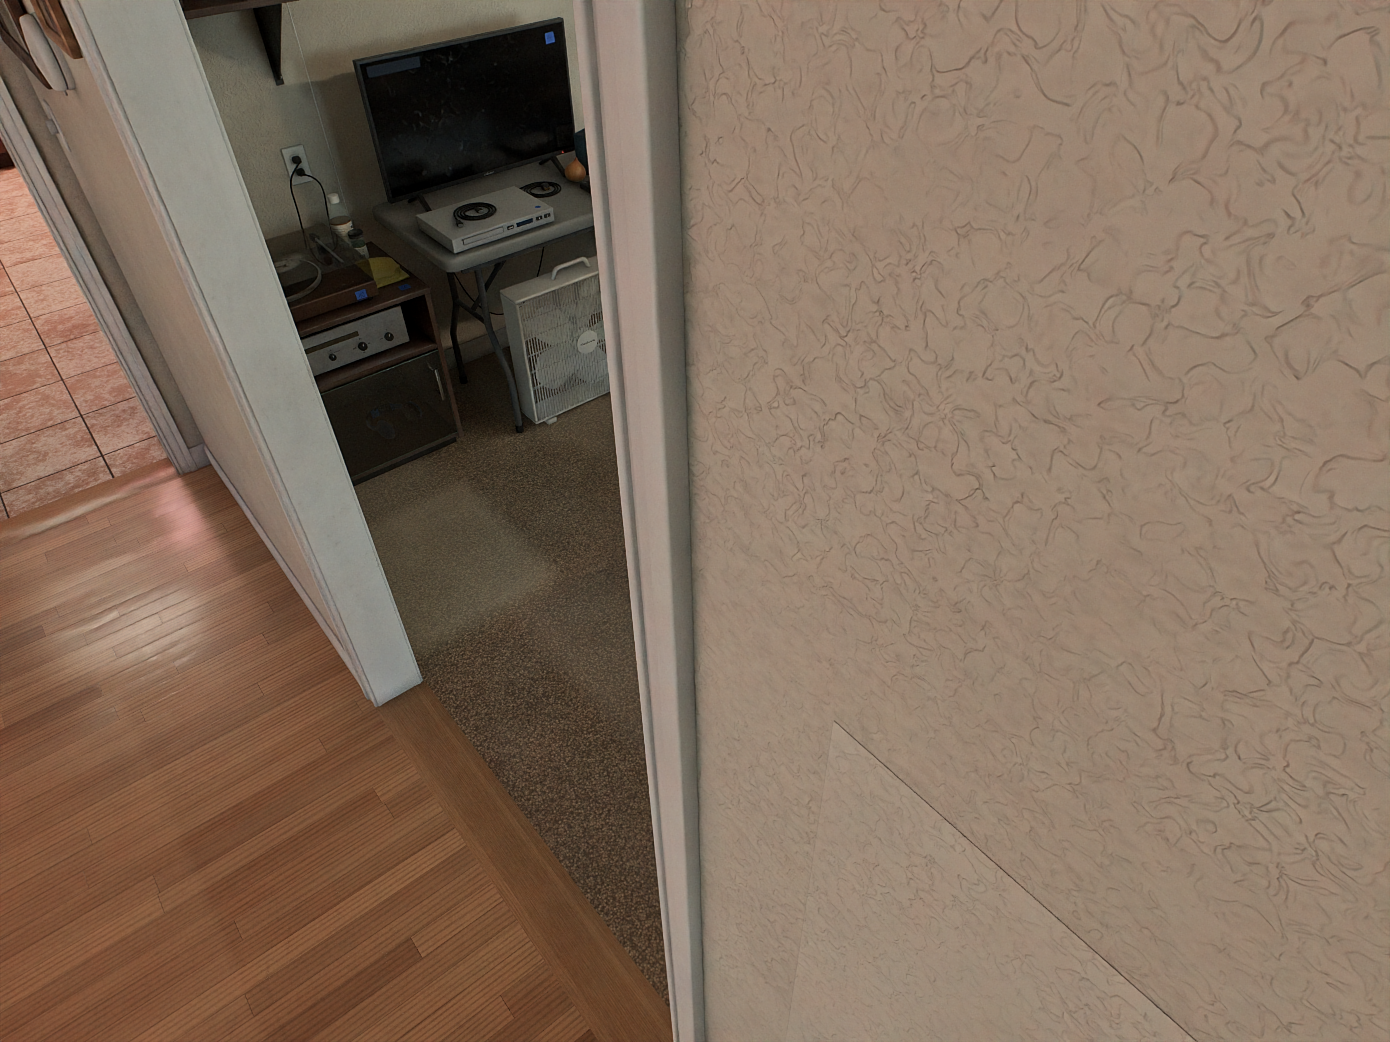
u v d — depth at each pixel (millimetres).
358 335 2812
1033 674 332
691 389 432
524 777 2210
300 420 1802
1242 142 201
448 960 1887
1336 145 187
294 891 2005
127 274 2585
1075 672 314
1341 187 190
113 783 2218
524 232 2819
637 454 488
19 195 5054
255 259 1586
